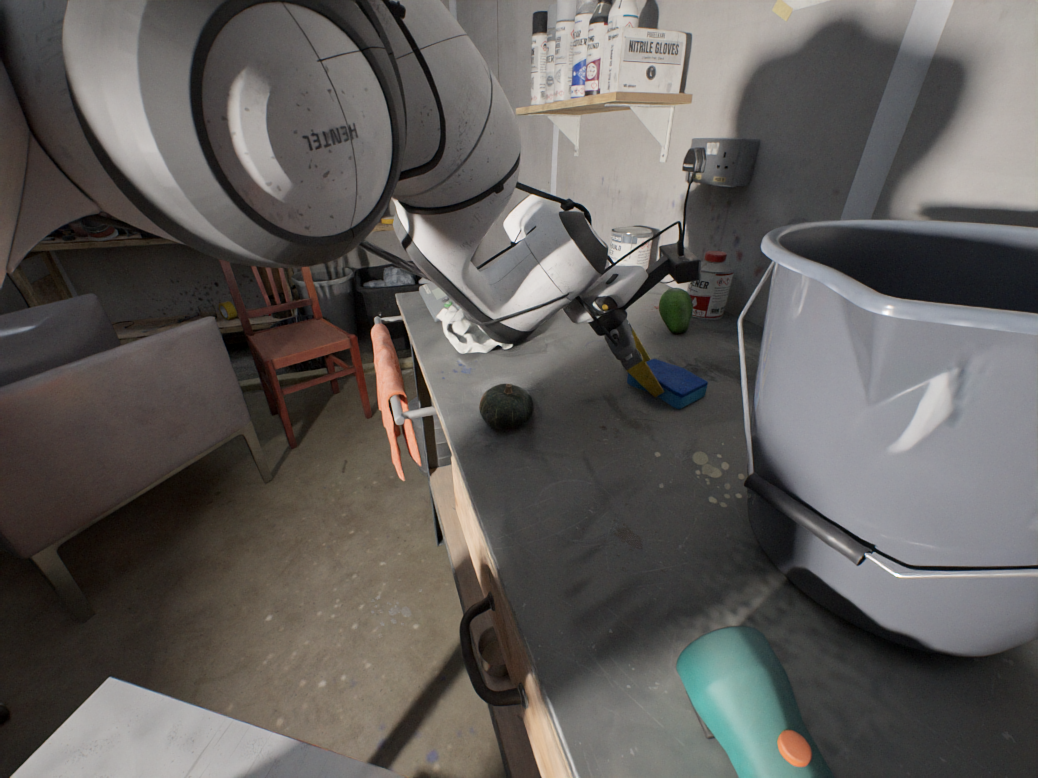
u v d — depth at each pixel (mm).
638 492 480
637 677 315
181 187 129
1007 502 229
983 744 280
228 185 133
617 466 518
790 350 305
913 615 299
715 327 903
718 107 922
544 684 311
